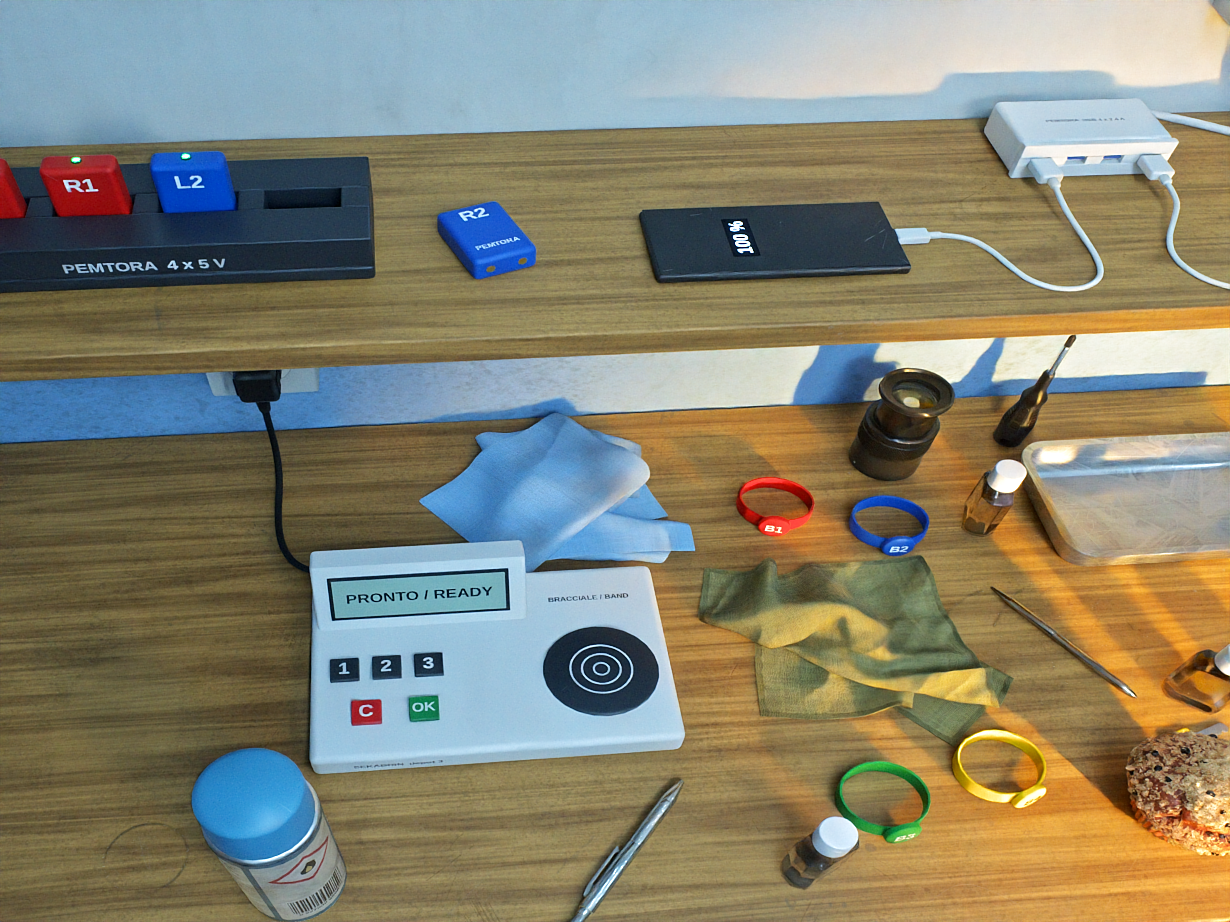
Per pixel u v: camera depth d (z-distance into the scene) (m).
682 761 0.849
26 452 1.031
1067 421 1.084
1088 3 0.742
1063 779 0.846
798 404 1.094
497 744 0.819
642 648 0.870
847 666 0.883
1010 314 0.676
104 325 0.653
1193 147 0.793
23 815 0.811
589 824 0.816
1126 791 0.841
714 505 1.008
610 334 0.659
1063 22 0.753
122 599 0.931
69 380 0.976
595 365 1.018
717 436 1.061
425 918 0.771
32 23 0.693
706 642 0.916
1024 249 0.716
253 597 0.935
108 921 0.765
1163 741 0.802
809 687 0.885
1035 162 0.745
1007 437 1.048
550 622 0.887
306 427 1.060
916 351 1.040
